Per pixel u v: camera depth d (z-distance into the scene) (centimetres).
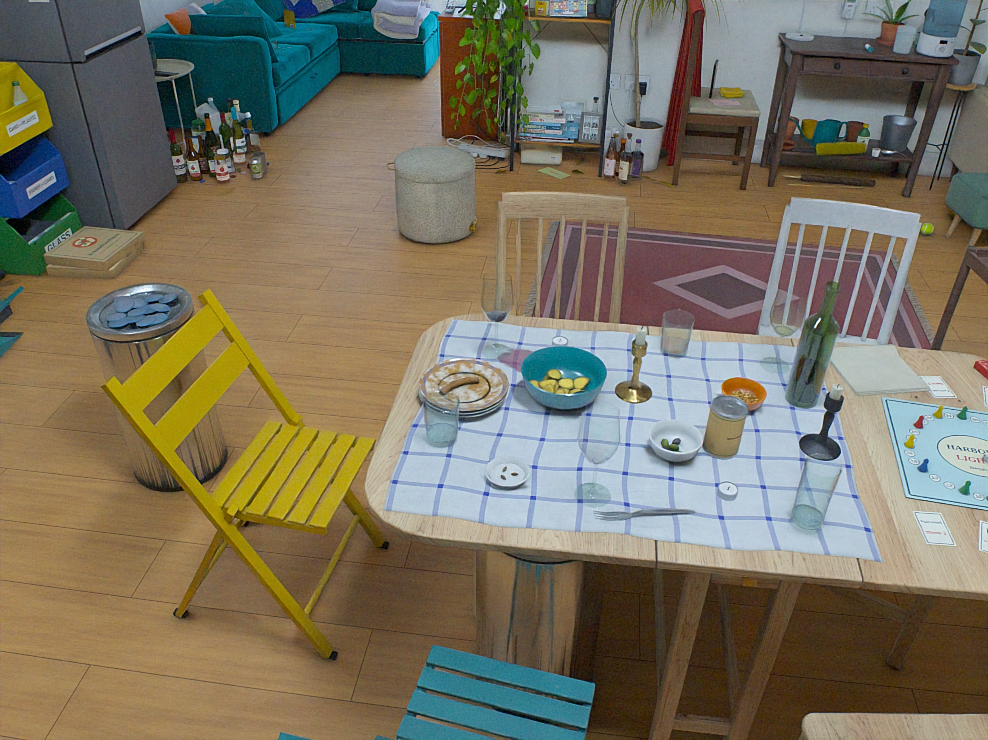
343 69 659.8
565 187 475.3
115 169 396.4
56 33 356.5
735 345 201.7
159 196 440.0
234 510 190.4
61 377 311.6
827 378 190.8
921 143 456.3
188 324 196.9
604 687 205.5
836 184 488.3
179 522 250.0
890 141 472.0
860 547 146.7
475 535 148.1
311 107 593.6
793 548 146.4
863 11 458.5
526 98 461.9
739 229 432.3
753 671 167.4
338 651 213.0
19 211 358.6
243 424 290.1
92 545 241.3
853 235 429.3
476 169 496.3
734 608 226.6
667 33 479.4
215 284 373.6
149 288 249.1
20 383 307.9
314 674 207.1
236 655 211.2
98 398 301.0
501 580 171.6
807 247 414.9
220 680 205.0
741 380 183.4
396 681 206.0
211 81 516.8
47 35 357.5
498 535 148.2
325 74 622.4
